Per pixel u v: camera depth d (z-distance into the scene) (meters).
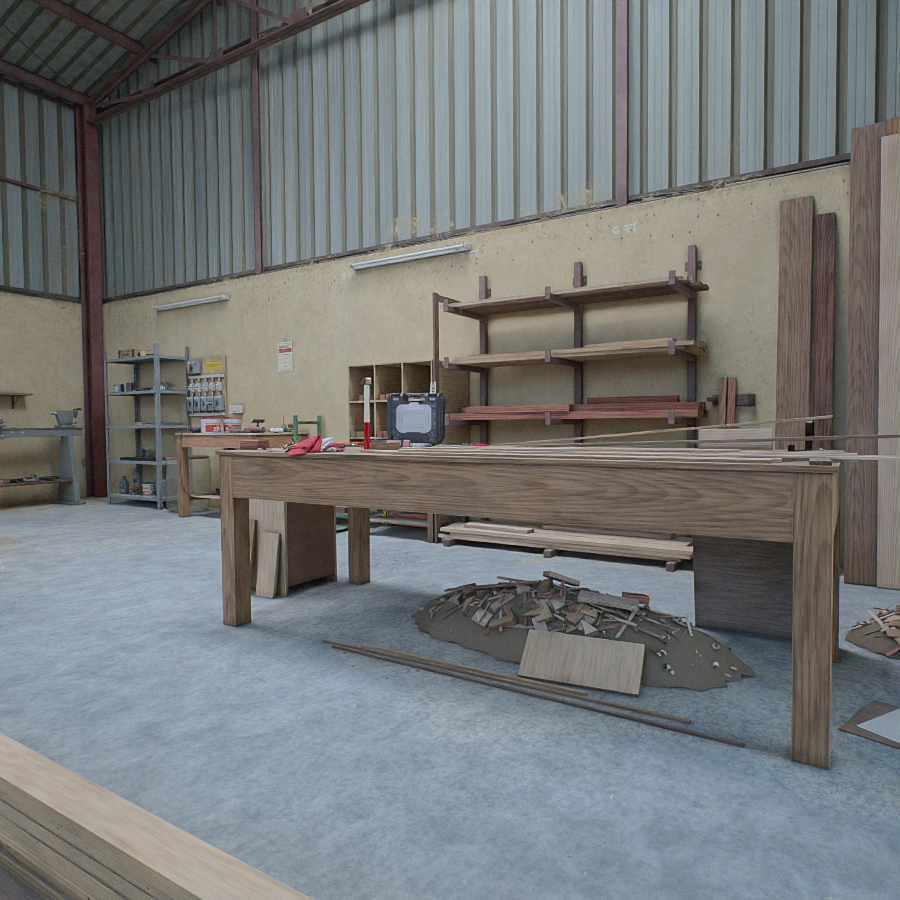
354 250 6.045
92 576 3.913
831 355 3.840
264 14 6.314
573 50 4.859
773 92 4.167
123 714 2.041
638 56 4.604
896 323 3.597
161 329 7.500
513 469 2.136
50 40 7.095
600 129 4.769
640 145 4.626
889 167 3.711
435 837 1.422
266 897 0.941
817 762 1.694
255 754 1.786
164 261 7.587
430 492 2.316
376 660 2.487
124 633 2.835
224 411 6.933
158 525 5.883
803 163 4.079
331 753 1.788
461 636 2.651
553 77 4.949
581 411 4.388
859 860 1.336
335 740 1.861
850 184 3.826
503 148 5.195
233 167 6.897
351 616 3.057
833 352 3.948
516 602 2.611
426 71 5.558
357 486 2.497
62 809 1.161
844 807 1.519
